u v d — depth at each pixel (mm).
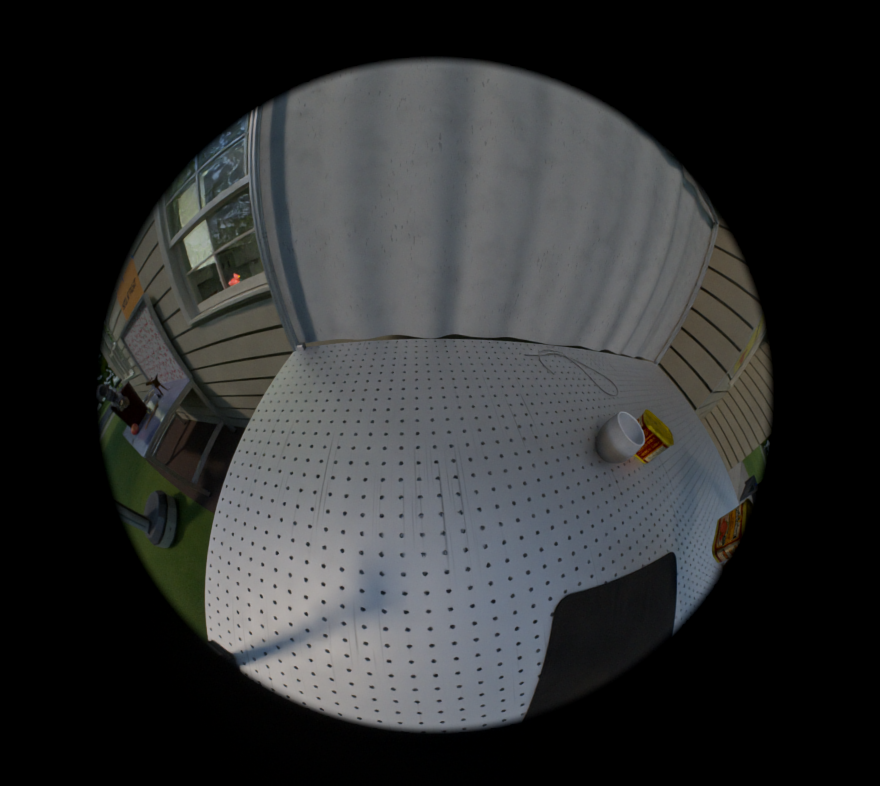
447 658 73
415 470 248
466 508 213
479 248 336
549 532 182
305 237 267
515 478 241
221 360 673
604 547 148
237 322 552
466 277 394
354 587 132
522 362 439
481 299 427
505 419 315
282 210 199
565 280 369
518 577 146
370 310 426
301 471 226
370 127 103
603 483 221
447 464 256
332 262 324
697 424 296
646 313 417
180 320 391
